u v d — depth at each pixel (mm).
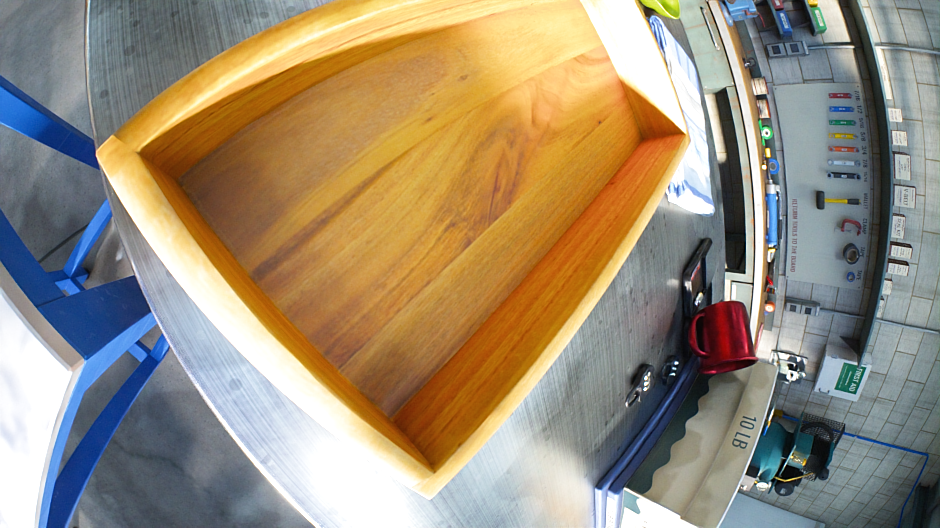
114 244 606
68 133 223
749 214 1072
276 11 96
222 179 93
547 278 160
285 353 75
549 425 220
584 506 289
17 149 325
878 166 572
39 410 56
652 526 253
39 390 57
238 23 89
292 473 127
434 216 138
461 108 138
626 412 294
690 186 284
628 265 251
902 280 565
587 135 188
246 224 100
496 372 130
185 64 82
